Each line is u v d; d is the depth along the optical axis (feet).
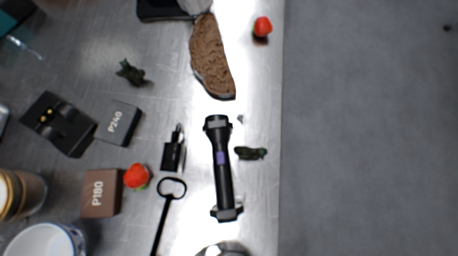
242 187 1.011
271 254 0.938
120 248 0.937
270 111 1.114
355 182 3.717
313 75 4.256
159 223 0.936
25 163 1.028
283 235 3.480
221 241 0.949
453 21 4.388
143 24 1.246
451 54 4.425
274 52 1.208
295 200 3.625
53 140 1.019
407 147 3.893
